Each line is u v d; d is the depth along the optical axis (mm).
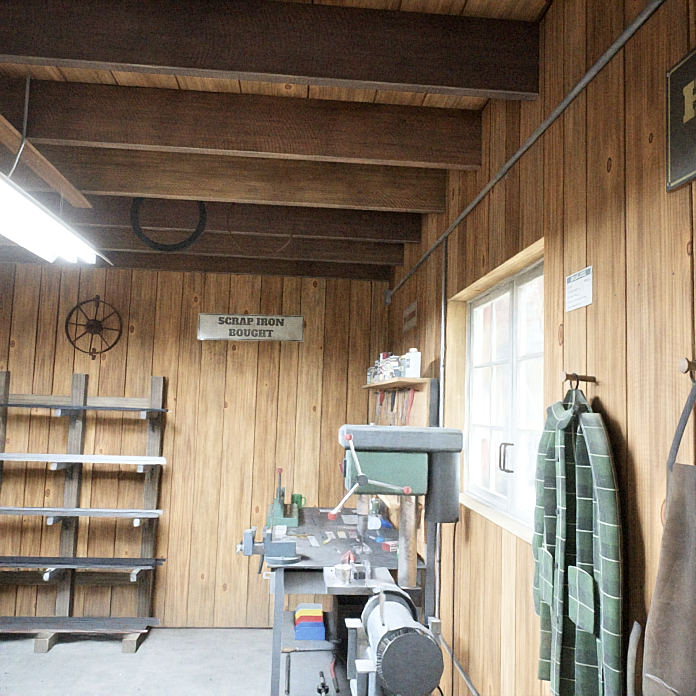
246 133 2513
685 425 1087
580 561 1421
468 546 2551
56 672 3851
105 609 4662
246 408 4870
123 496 4742
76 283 4850
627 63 1441
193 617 4706
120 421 4787
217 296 4927
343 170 3161
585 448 1446
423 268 3701
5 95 2451
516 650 1980
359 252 4378
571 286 1681
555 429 1597
